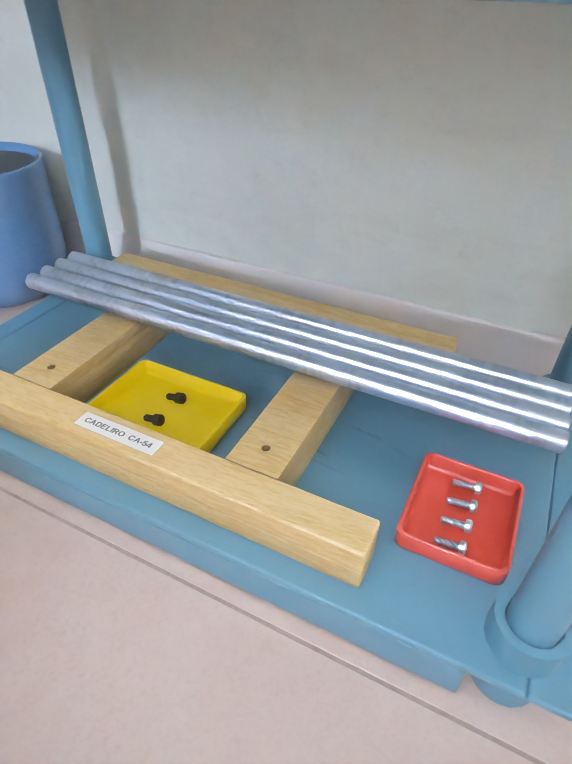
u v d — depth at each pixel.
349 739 0.289
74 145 0.507
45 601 0.349
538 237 0.438
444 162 0.438
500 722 0.296
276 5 0.428
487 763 0.281
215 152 0.531
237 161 0.525
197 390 0.453
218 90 0.492
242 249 0.585
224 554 0.333
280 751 0.284
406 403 0.384
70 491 0.387
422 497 0.365
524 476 0.385
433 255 0.489
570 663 0.282
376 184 0.475
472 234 0.462
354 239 0.516
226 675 0.314
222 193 0.555
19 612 0.342
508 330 0.491
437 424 0.428
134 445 0.356
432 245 0.484
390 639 0.299
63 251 0.648
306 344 0.426
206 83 0.493
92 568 0.368
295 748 0.285
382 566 0.326
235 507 0.324
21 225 0.572
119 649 0.325
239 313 0.464
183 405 0.438
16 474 0.417
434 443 0.411
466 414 0.366
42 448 0.402
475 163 0.428
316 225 0.526
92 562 0.372
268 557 0.330
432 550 0.322
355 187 0.485
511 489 0.366
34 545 0.382
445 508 0.358
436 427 0.425
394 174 0.462
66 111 0.488
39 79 0.578
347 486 0.376
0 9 0.549
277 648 0.326
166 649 0.325
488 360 0.518
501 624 0.276
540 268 0.452
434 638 0.292
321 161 0.486
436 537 0.334
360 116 0.448
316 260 0.549
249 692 0.307
